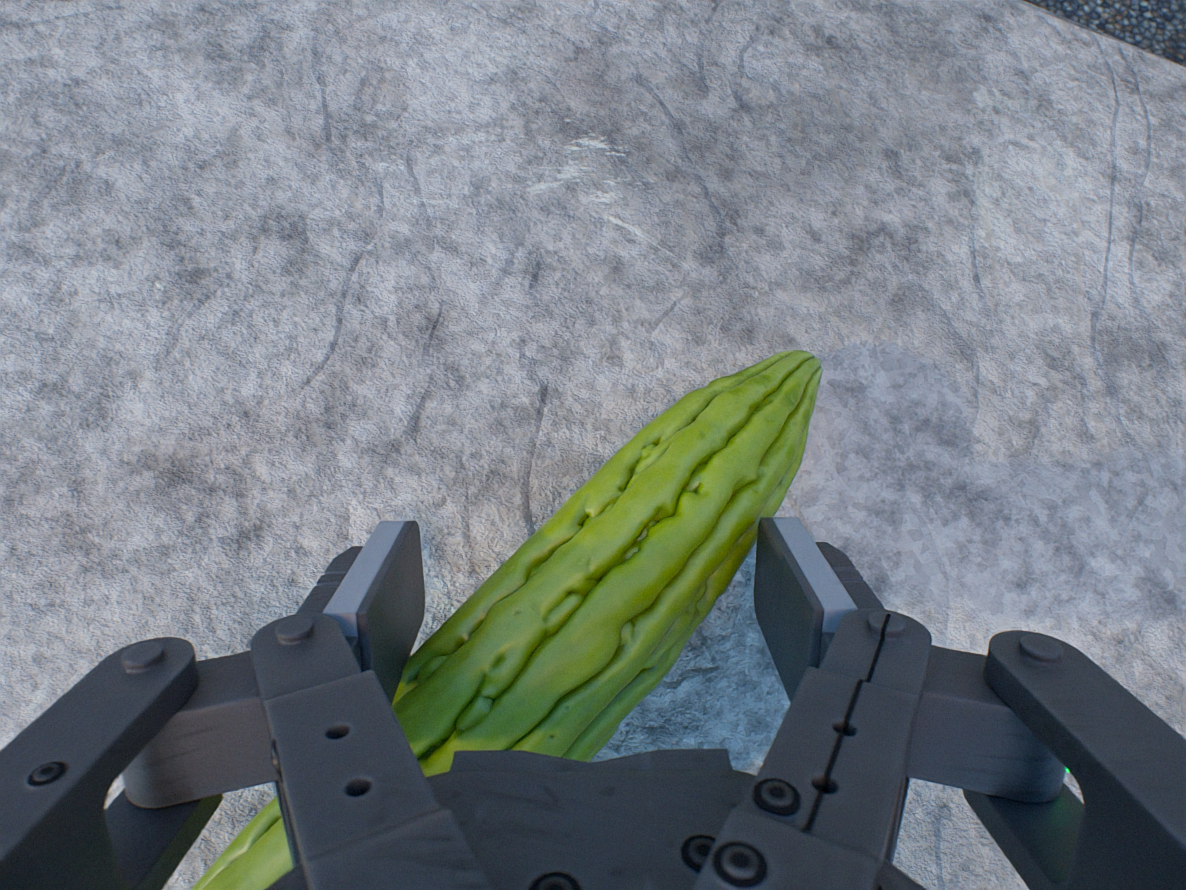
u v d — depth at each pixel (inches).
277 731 3.11
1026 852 3.65
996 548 6.91
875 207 7.92
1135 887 2.96
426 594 6.58
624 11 8.57
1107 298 7.74
